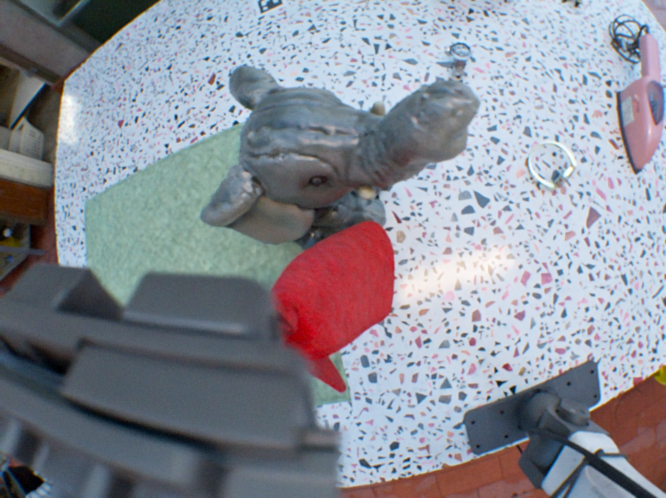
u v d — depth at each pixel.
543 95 0.367
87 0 0.760
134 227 0.477
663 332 0.299
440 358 0.371
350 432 0.384
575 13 0.358
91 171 0.526
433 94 0.138
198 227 0.448
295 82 0.441
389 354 0.384
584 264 0.341
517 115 0.373
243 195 0.224
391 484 1.138
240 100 0.240
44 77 0.931
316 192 0.230
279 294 0.147
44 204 1.677
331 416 0.391
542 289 0.351
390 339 0.385
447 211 0.384
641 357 0.306
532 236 0.360
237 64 0.468
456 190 0.384
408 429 0.369
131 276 0.471
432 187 0.390
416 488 1.114
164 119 0.490
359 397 0.386
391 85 0.412
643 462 0.861
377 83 0.416
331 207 0.308
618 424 0.940
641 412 0.914
